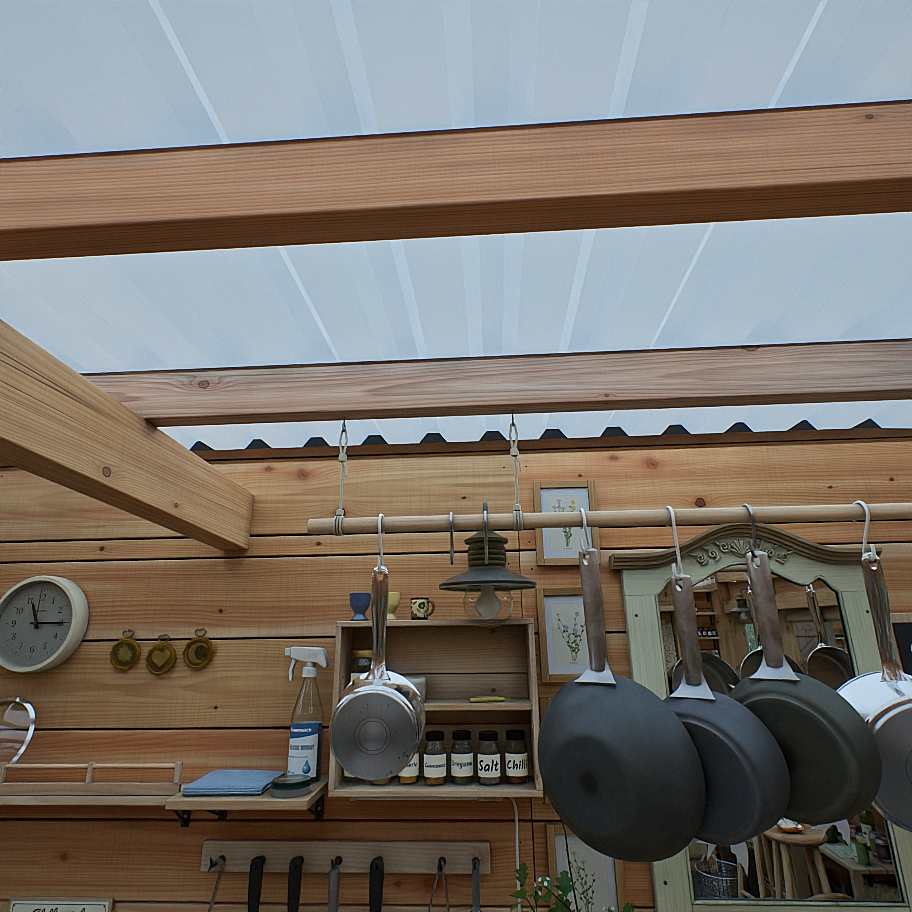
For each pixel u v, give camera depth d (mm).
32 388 737
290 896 1108
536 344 944
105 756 1258
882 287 810
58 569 1396
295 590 1345
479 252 774
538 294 816
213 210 543
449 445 1432
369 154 552
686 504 1348
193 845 1195
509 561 1333
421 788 1109
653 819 716
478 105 570
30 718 1264
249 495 1394
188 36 475
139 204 551
